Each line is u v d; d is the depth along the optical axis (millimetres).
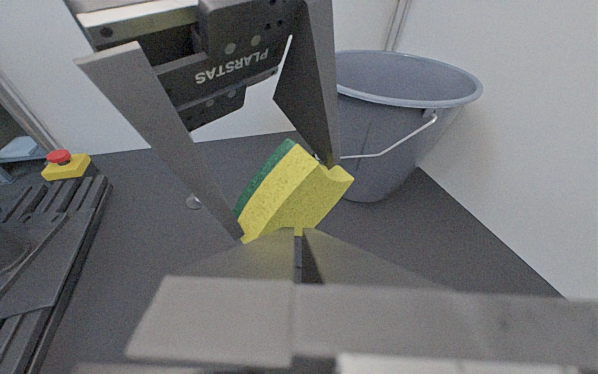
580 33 326
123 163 614
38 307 310
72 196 498
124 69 73
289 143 128
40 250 368
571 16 331
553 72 359
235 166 623
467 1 459
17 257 342
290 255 50
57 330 329
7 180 1786
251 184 133
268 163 130
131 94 77
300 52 127
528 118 398
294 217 151
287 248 59
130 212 493
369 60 536
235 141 715
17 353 277
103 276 389
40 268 349
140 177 576
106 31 76
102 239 442
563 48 344
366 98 324
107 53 70
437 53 540
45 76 495
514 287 403
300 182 120
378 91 573
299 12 114
